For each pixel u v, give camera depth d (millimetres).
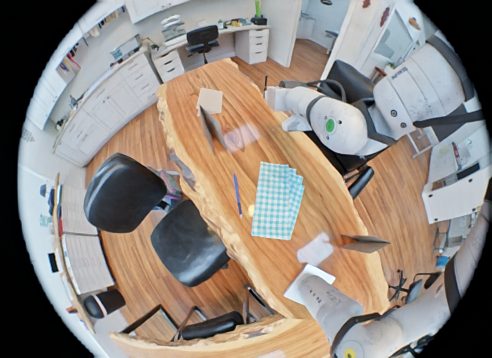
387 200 1188
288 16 948
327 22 1724
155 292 842
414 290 408
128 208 411
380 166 1322
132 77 914
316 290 239
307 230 382
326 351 202
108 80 670
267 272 344
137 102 1269
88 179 1153
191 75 605
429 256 831
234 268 994
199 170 430
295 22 996
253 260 354
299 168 440
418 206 1158
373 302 274
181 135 470
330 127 146
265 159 446
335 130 139
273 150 457
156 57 921
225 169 433
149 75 1070
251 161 443
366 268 333
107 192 301
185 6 619
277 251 364
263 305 869
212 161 440
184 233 651
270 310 851
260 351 230
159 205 737
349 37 658
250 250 363
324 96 175
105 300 428
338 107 133
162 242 624
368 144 136
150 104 1513
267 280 336
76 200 669
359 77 379
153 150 1299
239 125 485
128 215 426
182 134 472
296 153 456
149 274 902
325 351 203
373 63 974
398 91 59
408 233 1041
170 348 187
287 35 1274
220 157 445
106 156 1277
